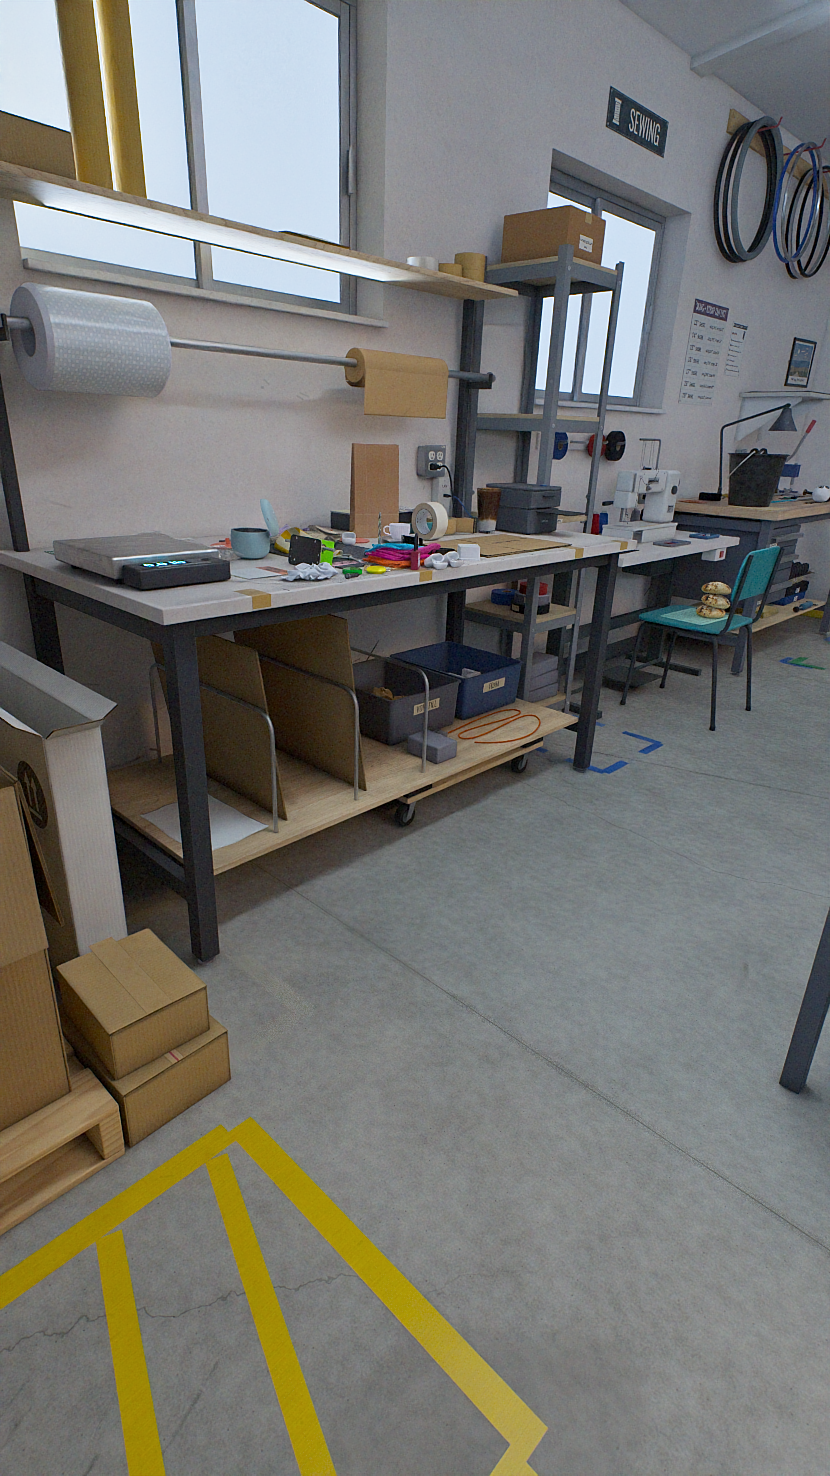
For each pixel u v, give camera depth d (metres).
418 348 2.812
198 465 2.328
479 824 2.594
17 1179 1.324
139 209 1.810
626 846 2.492
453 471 3.133
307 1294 1.182
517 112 2.826
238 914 2.072
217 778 2.297
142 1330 1.130
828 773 3.105
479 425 3.070
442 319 2.854
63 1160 1.360
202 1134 1.435
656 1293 1.204
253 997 1.777
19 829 1.144
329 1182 1.354
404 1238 1.267
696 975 1.909
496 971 1.893
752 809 2.777
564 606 3.434
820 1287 1.224
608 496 4.030
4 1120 1.285
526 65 2.793
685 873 2.352
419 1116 1.488
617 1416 1.055
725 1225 1.310
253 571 1.852
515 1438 1.026
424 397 2.636
